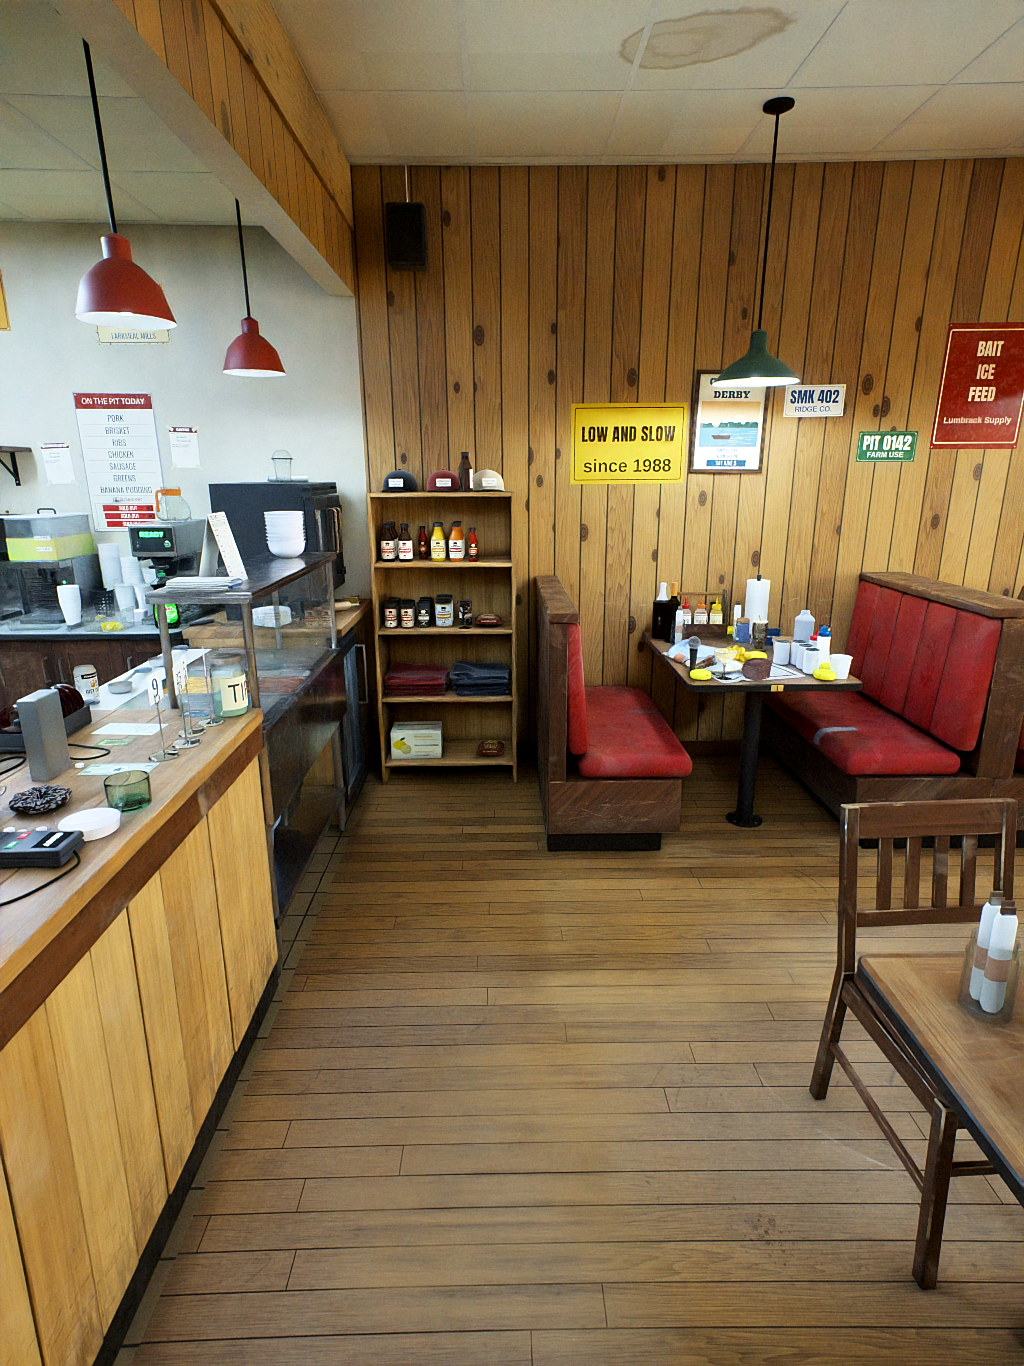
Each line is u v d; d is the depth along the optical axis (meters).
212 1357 1.463
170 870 1.665
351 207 3.613
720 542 4.094
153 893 1.581
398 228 3.539
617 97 2.983
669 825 3.264
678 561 4.118
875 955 1.404
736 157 3.554
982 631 3.086
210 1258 1.638
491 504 4.012
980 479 4.027
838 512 4.061
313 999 2.412
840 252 3.730
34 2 1.975
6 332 3.773
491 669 4.173
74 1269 1.304
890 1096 2.037
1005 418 3.946
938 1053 1.173
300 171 2.758
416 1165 1.840
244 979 2.126
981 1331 1.503
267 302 3.750
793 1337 1.487
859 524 4.080
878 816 1.813
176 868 1.695
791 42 2.631
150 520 4.014
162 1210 1.650
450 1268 1.609
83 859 1.364
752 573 4.141
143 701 2.552
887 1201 1.753
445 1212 1.726
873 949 2.647
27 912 1.204
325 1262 1.625
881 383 3.892
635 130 3.263
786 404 3.910
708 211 3.673
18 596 3.890
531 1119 1.964
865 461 3.991
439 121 3.165
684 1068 2.127
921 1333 1.498
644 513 4.046
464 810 3.734
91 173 3.060
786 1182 1.796
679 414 3.914
